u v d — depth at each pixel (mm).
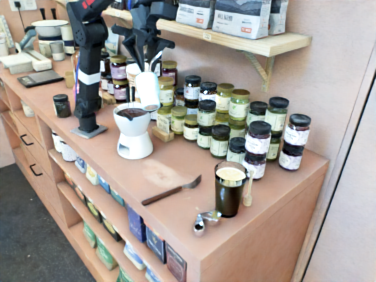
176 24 1014
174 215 757
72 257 1743
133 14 693
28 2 2120
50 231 1905
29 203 2116
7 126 2326
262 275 1005
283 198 840
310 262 1218
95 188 1216
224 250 710
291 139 868
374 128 860
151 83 685
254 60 953
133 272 1128
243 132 1031
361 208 972
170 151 1011
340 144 953
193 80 1110
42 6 2197
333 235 1090
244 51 896
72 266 1692
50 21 2130
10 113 2056
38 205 2101
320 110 965
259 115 946
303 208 1010
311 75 948
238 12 843
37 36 2036
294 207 940
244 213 770
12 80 1554
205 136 991
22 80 1501
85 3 807
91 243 1620
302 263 1253
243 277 882
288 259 1153
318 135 1000
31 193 2206
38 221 1974
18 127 1842
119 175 893
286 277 1255
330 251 1124
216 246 679
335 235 1083
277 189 854
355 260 1054
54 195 1698
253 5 803
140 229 953
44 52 1860
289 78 1009
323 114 962
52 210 1918
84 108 1025
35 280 1611
